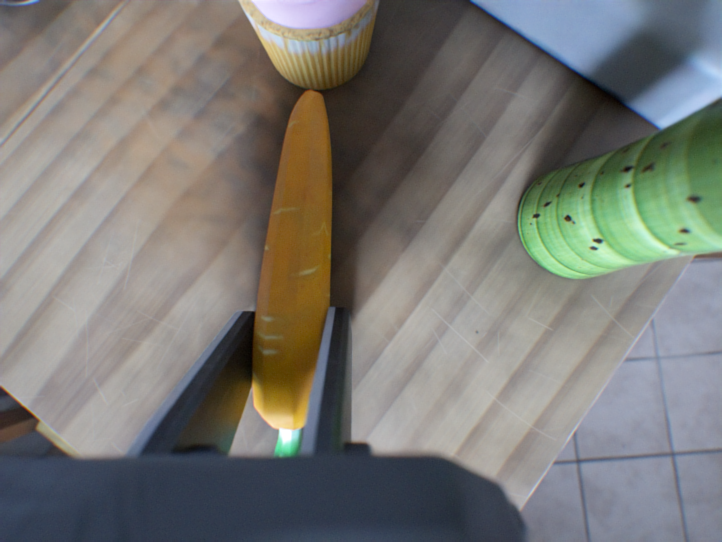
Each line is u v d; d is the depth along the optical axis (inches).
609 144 4.86
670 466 33.29
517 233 4.77
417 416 4.56
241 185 4.89
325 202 3.92
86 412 4.63
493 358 4.61
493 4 4.82
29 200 4.92
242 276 4.77
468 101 4.96
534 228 4.38
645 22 3.87
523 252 4.74
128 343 4.71
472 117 4.93
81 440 4.60
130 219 4.87
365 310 4.70
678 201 2.61
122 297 4.77
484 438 4.52
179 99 5.03
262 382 3.55
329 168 4.05
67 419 4.62
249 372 3.81
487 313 4.67
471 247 4.76
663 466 33.30
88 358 4.70
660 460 33.35
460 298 4.70
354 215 4.83
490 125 4.92
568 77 4.97
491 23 5.06
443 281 4.72
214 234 4.83
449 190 4.84
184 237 4.83
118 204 4.89
